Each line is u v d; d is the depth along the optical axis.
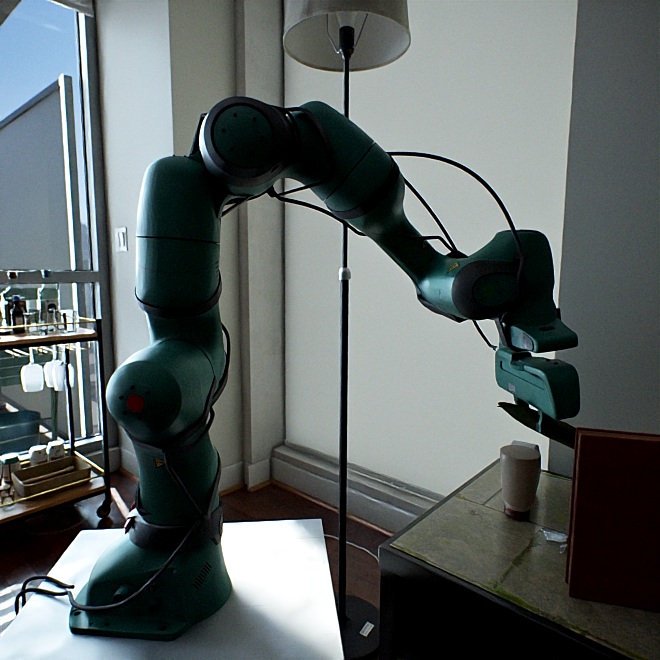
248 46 2.052
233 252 2.170
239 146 0.541
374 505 1.930
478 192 1.609
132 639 0.621
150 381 0.547
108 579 0.642
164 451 0.590
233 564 0.780
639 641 0.509
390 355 1.910
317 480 2.142
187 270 0.604
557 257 1.458
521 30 1.473
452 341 1.720
